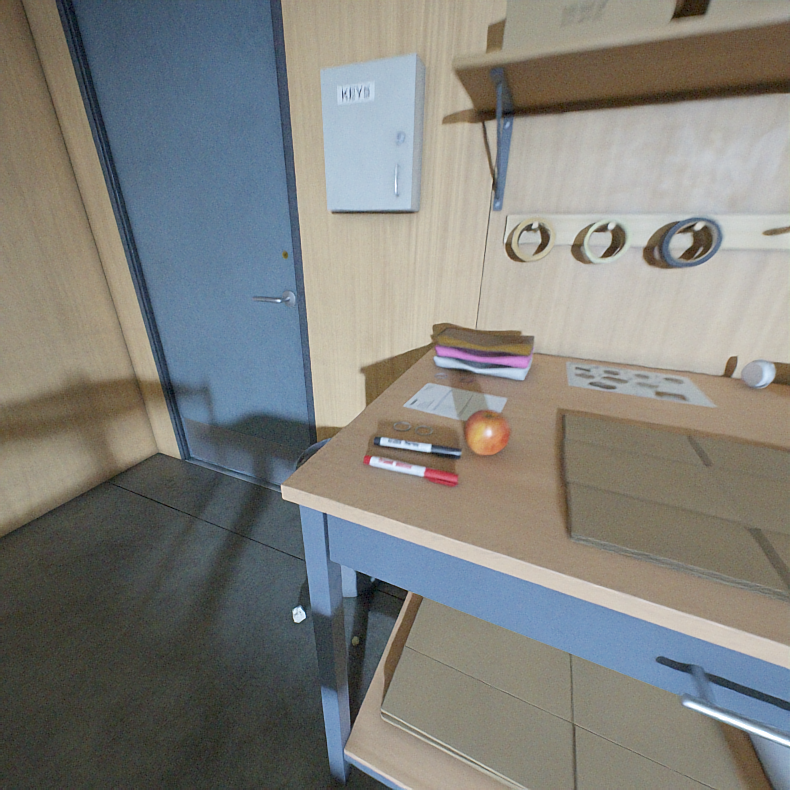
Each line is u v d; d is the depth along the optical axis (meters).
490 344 0.858
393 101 0.897
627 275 0.912
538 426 0.641
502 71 0.664
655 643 0.365
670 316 0.909
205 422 1.880
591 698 0.842
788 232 0.727
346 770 0.828
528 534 0.406
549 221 0.865
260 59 1.085
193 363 1.738
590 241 0.903
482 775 0.741
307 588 1.321
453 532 0.407
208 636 1.158
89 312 1.664
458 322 1.126
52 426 1.609
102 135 1.402
